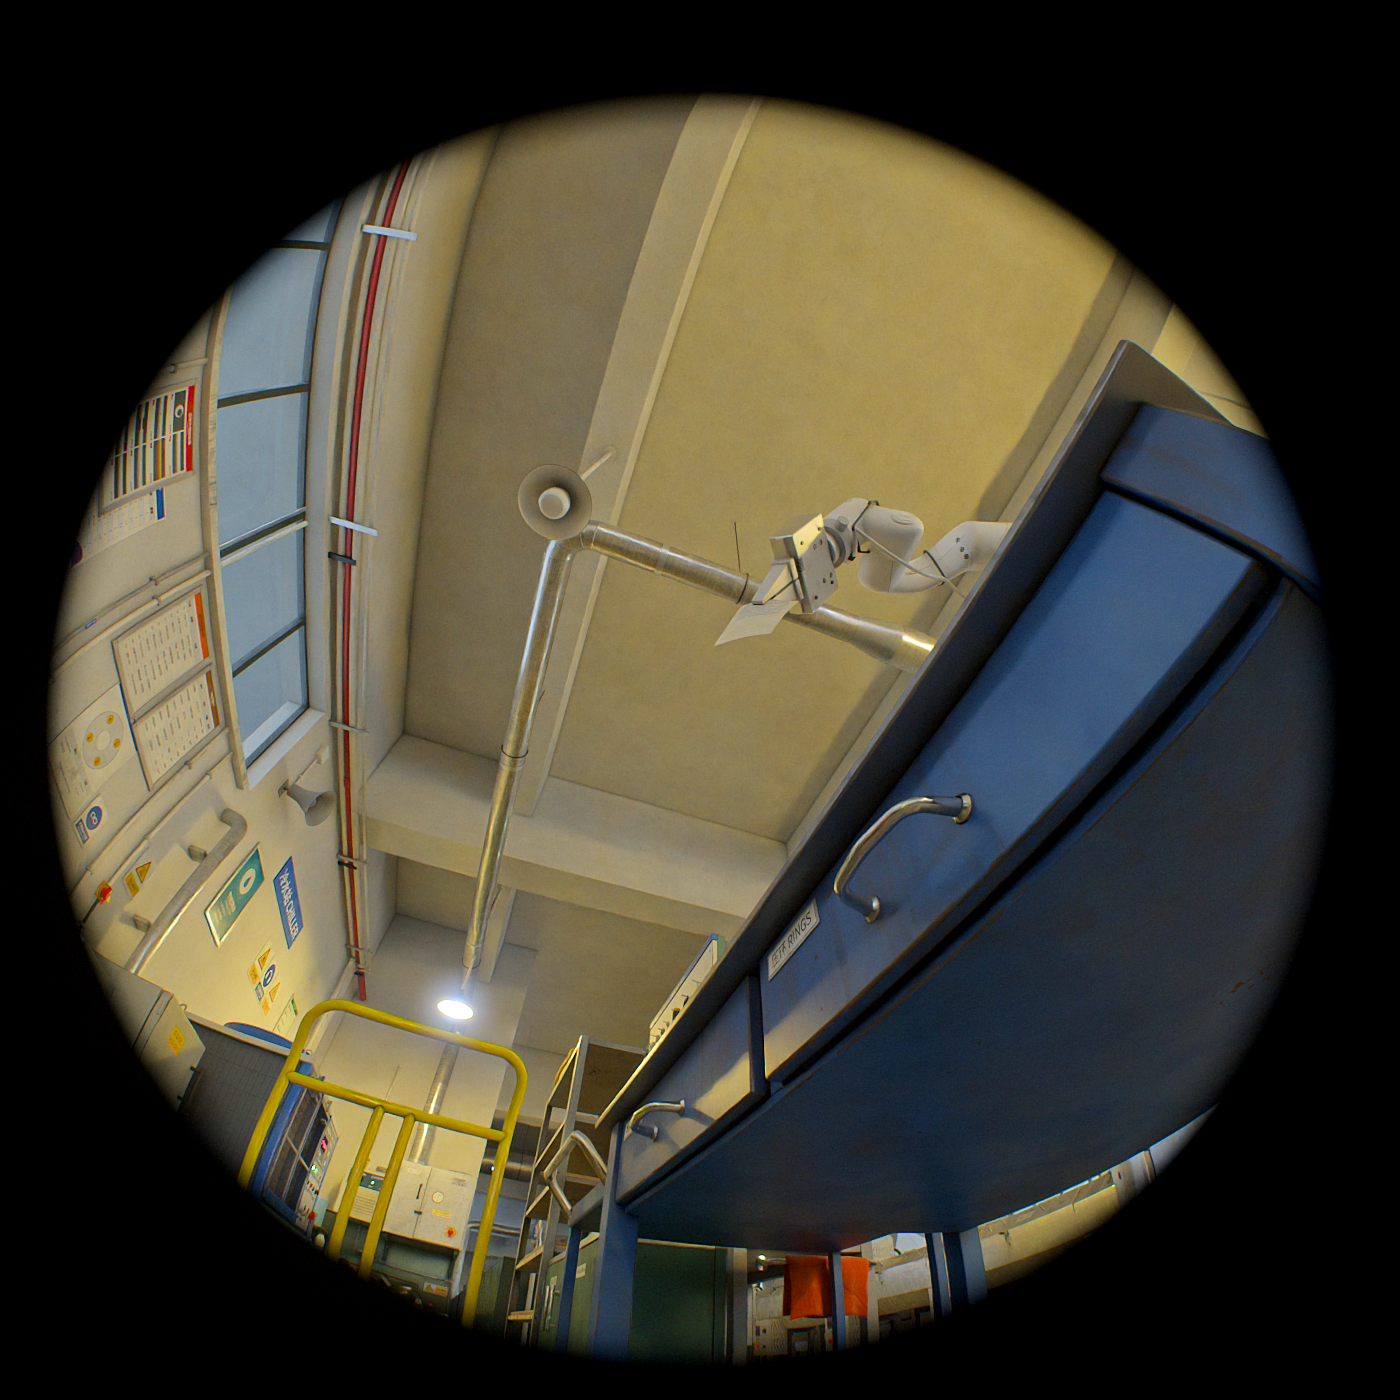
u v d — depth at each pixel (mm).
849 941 423
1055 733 290
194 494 1635
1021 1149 570
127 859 1755
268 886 3010
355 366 2167
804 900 523
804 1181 628
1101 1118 523
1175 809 261
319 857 3657
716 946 1978
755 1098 498
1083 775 266
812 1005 443
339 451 2421
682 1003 2098
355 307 2077
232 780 2396
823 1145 544
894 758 422
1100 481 300
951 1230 853
